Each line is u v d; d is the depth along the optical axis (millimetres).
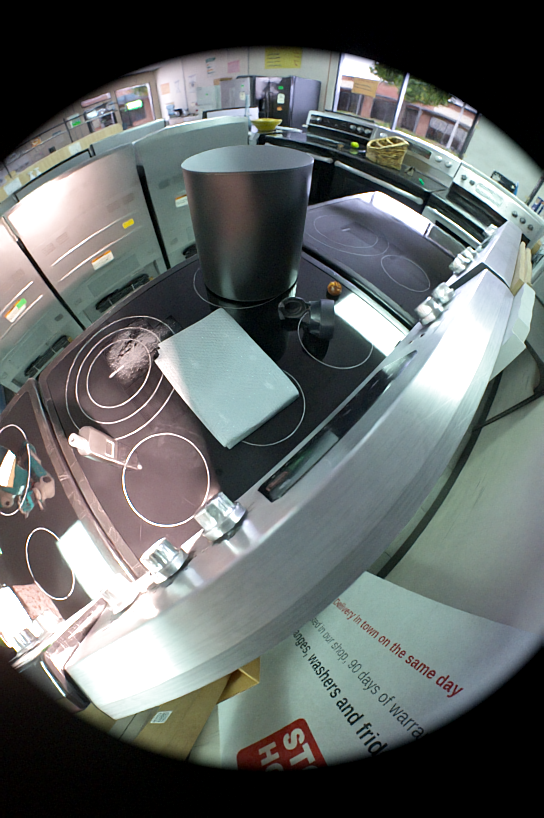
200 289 555
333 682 465
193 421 446
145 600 171
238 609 132
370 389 282
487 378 199
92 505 382
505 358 220
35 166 1599
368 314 541
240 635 124
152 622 125
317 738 263
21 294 893
